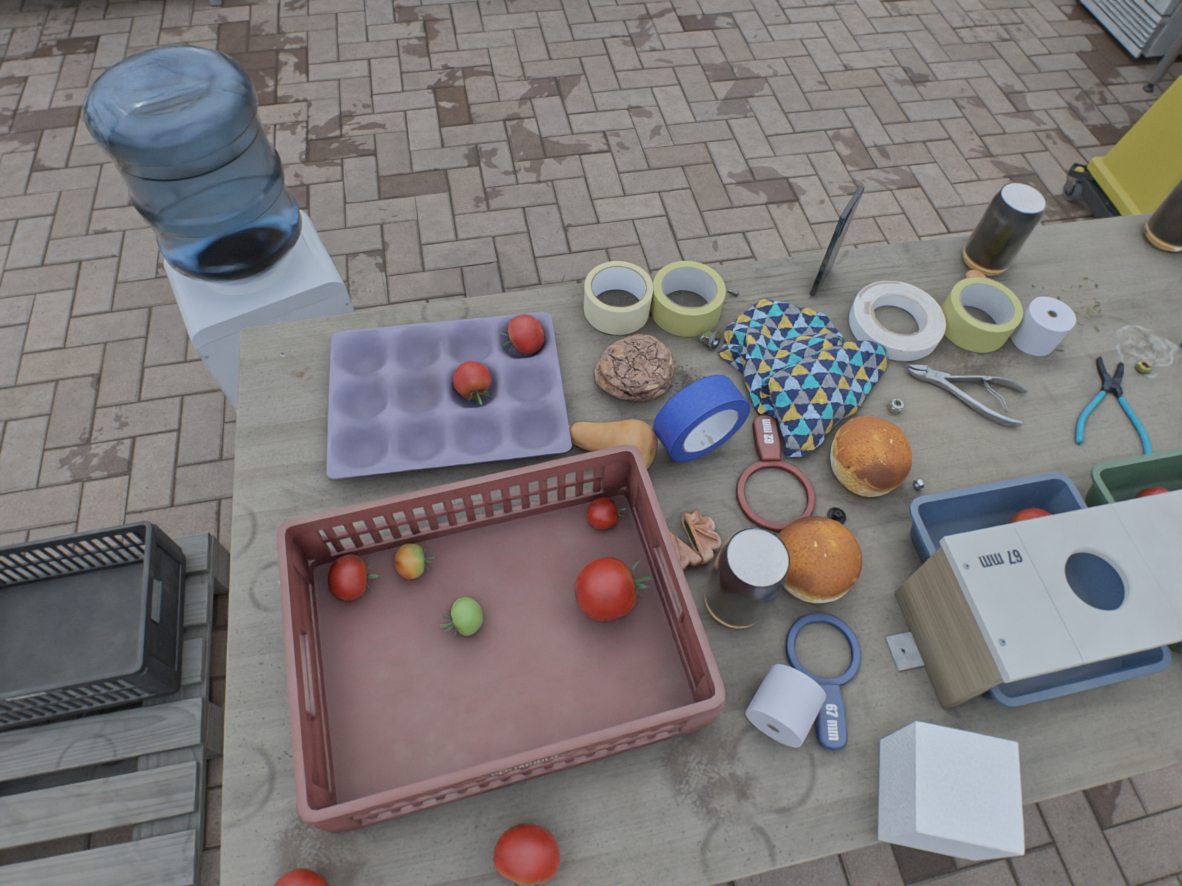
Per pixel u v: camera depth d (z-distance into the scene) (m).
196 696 1.488
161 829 1.363
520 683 0.836
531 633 0.865
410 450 0.989
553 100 2.709
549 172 2.507
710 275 1.111
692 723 0.766
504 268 2.278
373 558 0.905
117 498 1.837
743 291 1.163
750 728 0.829
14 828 1.336
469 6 3.009
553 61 2.835
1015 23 3.114
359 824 0.733
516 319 1.038
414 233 2.339
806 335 1.109
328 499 0.954
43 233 2.287
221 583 1.677
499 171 2.500
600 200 2.447
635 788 0.793
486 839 0.763
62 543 1.462
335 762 0.785
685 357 1.092
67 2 2.944
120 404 1.982
